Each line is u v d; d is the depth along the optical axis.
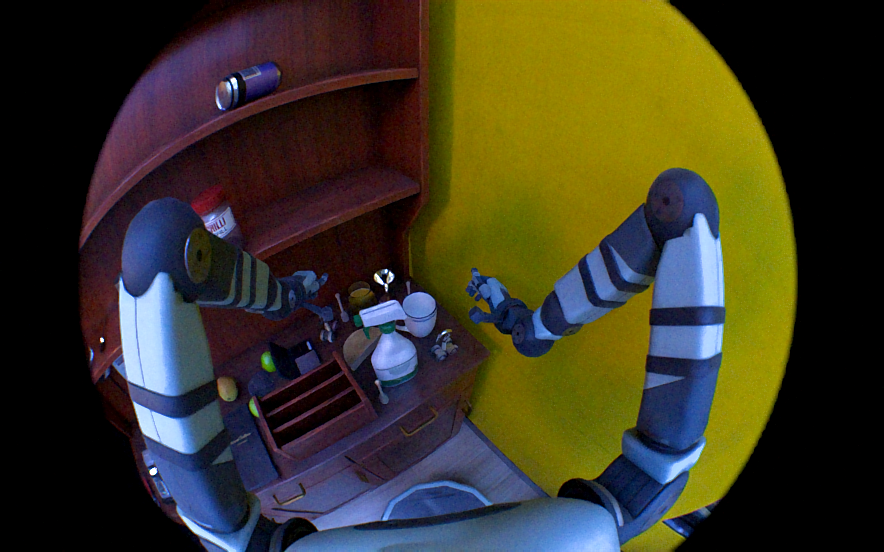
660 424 0.163
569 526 0.129
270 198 0.554
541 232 0.520
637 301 0.399
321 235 0.706
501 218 0.591
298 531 0.155
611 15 0.187
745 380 0.208
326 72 0.458
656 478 0.145
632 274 0.244
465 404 0.991
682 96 0.189
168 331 0.112
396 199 0.577
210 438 0.132
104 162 0.154
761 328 0.177
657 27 0.142
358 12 0.390
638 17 0.154
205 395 0.142
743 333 0.216
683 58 0.145
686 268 0.171
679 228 0.178
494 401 1.021
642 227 0.228
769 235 0.140
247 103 0.312
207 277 0.165
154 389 0.097
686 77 0.163
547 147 0.420
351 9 0.376
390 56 0.453
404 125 0.537
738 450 0.184
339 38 0.417
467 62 0.441
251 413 0.582
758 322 0.184
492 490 1.149
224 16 0.199
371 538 0.143
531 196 0.500
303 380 0.570
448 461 1.277
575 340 0.560
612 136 0.317
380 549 0.129
